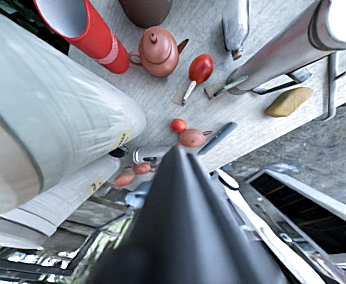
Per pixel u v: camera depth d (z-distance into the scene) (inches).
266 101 8.33
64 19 4.96
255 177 49.78
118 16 6.30
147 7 5.23
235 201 16.06
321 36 2.78
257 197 62.41
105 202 18.92
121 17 6.31
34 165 2.00
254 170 49.52
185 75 7.76
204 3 5.75
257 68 5.00
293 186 35.23
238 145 10.97
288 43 3.52
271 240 10.23
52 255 38.50
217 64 7.24
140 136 11.32
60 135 2.33
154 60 5.90
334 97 7.51
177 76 7.84
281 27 6.03
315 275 8.37
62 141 2.41
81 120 2.80
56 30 4.61
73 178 7.70
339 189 52.40
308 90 6.80
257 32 6.22
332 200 32.00
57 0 4.41
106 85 4.63
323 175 47.78
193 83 5.69
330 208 26.55
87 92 3.11
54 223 6.29
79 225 25.99
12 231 4.51
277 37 3.86
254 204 67.30
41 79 2.00
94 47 5.17
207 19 6.08
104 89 4.16
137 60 7.47
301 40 3.22
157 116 9.82
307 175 48.60
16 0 7.68
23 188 1.97
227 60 7.07
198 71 6.28
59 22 4.85
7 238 4.68
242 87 6.92
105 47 5.44
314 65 6.86
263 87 7.80
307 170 46.82
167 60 6.05
